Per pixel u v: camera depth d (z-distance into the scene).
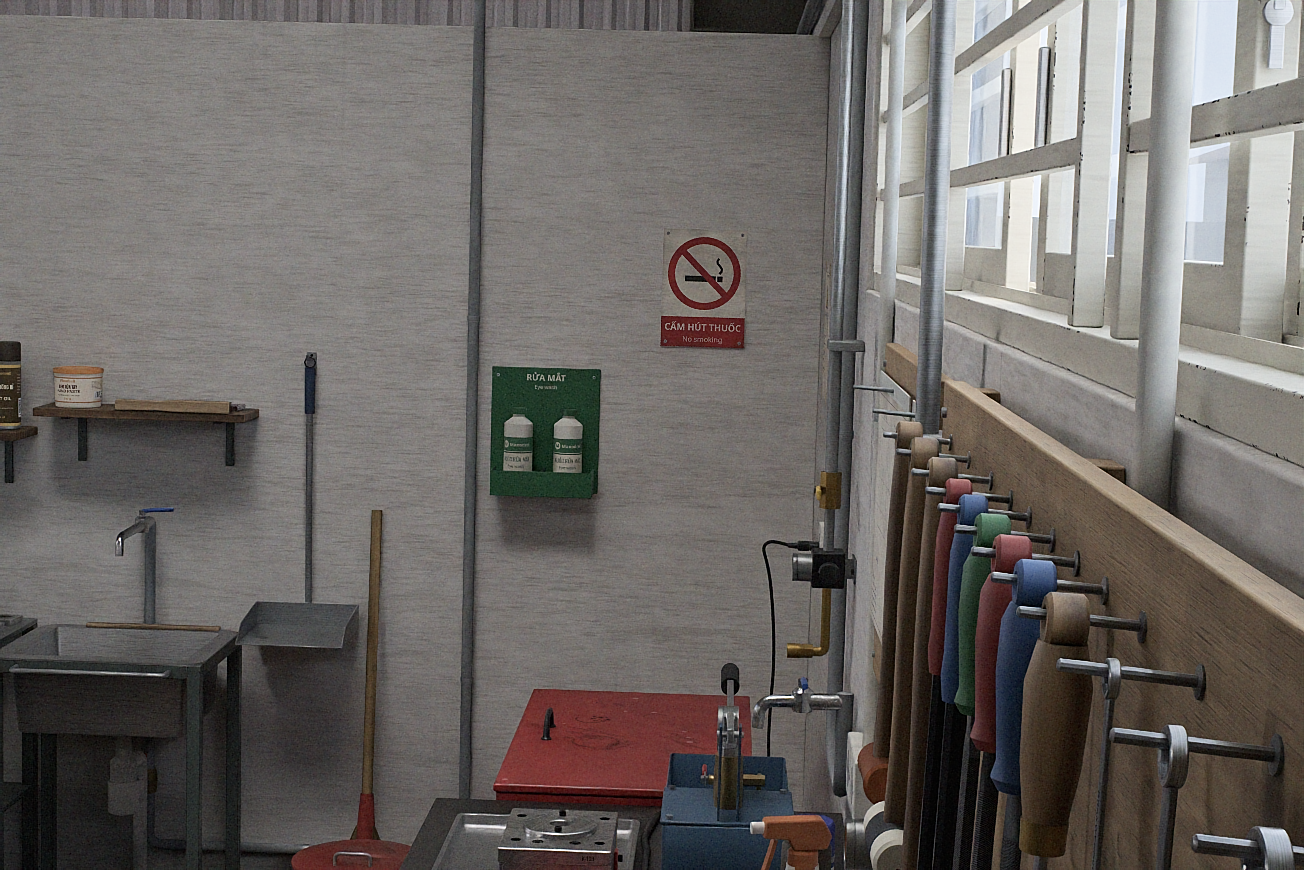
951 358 2.070
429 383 4.975
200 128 4.936
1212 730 0.766
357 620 5.006
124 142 4.946
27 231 4.976
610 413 4.966
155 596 5.053
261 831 5.101
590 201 4.917
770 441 4.958
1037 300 1.817
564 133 4.904
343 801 5.086
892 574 1.670
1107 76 1.418
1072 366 1.409
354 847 4.771
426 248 4.943
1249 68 1.121
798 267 4.914
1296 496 0.816
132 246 4.970
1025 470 1.257
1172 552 0.843
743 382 4.946
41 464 5.031
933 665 1.319
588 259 4.931
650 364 4.951
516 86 4.897
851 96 3.337
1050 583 0.973
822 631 3.424
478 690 5.045
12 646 4.716
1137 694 0.904
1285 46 1.110
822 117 4.877
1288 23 1.109
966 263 2.426
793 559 3.403
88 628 4.947
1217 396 0.993
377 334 4.968
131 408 4.843
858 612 3.303
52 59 4.933
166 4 8.897
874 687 2.819
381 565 5.024
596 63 4.885
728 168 4.897
